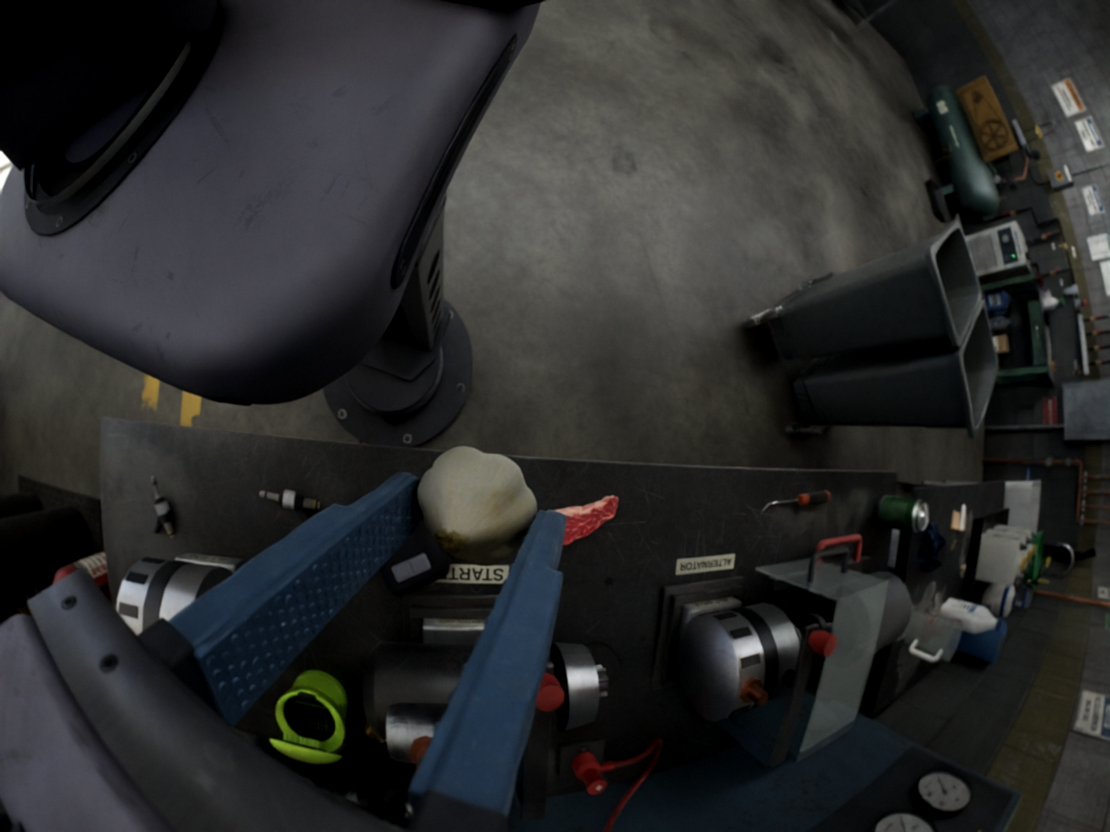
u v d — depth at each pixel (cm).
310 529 10.7
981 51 174.9
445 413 117.5
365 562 12.4
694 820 42.0
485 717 6.6
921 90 280.4
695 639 45.7
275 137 9.3
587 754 47.7
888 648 77.1
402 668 33.1
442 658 35.5
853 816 34.5
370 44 10.1
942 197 246.9
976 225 259.0
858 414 124.8
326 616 10.3
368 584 42.3
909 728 65.6
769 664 40.4
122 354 8.1
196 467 35.5
